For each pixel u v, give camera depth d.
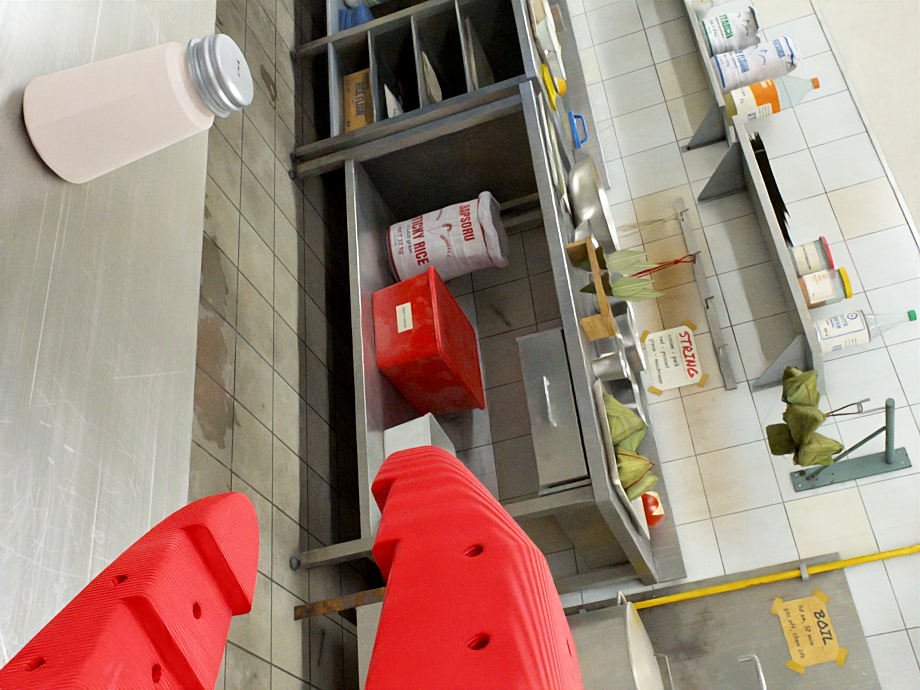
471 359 3.197
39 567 0.445
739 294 3.250
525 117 3.062
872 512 2.777
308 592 2.636
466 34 3.487
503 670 0.067
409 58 3.694
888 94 3.452
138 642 0.087
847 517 2.791
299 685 2.455
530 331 3.437
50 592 0.447
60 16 0.582
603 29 4.051
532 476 3.162
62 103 0.510
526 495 3.136
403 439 2.788
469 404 3.154
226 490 2.362
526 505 2.442
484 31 3.626
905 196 3.234
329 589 2.766
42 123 0.512
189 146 0.700
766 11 3.819
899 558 2.695
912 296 3.056
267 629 2.376
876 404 2.925
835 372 3.013
